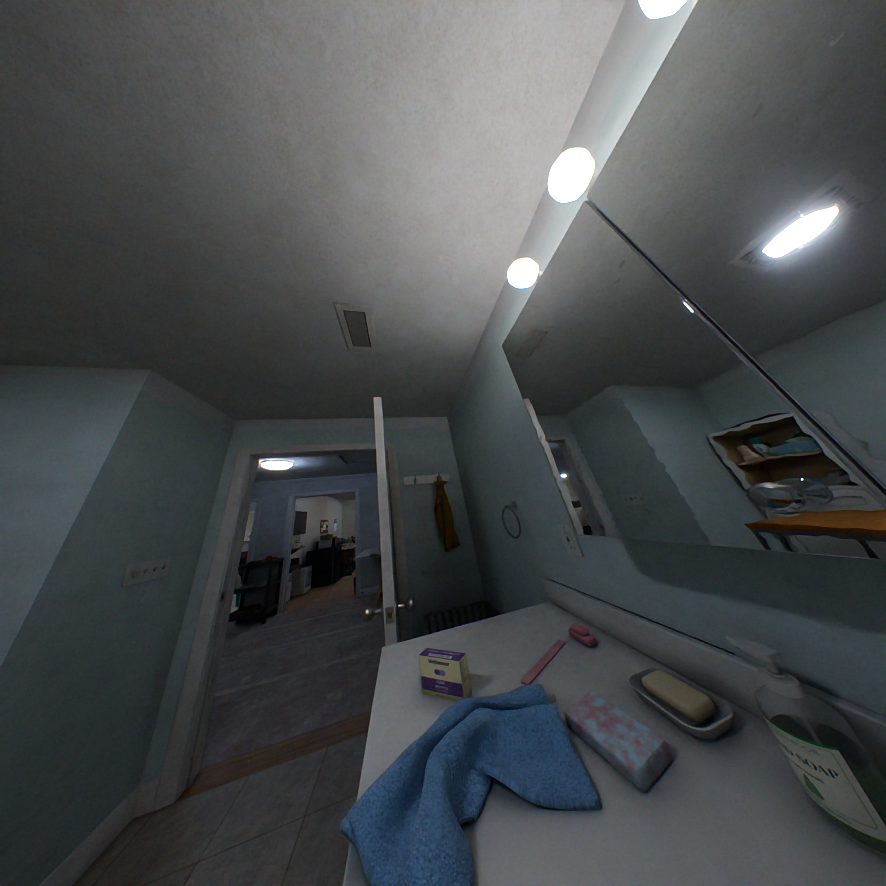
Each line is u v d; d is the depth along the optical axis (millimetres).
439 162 620
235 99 494
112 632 945
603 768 305
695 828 242
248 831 853
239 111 508
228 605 1367
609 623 585
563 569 771
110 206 621
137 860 813
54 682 783
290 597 3950
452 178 653
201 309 922
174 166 570
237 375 1315
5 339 939
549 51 487
